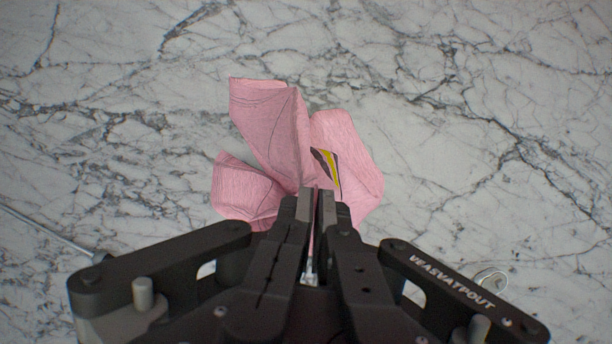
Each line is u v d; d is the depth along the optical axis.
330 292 0.100
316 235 0.145
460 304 0.101
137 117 0.456
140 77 0.453
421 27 0.471
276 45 0.462
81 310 0.084
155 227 0.464
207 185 0.465
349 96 0.470
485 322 0.093
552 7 0.481
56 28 0.443
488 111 0.482
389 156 0.477
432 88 0.476
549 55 0.484
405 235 0.484
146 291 0.090
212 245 0.112
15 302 0.457
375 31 0.468
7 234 0.452
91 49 0.447
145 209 0.462
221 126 0.463
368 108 0.472
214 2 0.454
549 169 0.492
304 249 0.131
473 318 0.094
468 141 0.482
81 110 0.451
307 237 0.140
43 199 0.453
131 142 0.457
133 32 0.450
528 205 0.492
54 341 0.463
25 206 0.452
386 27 0.468
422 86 0.475
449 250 0.488
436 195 0.483
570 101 0.489
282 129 0.249
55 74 0.446
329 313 0.092
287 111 0.255
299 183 0.191
